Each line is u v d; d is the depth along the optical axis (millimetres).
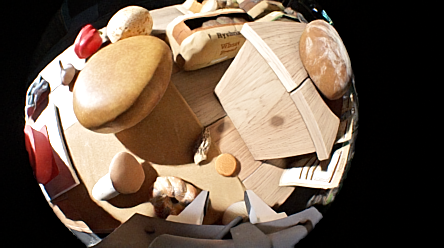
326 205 865
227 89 267
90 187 211
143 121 276
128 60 206
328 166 162
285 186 275
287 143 181
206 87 324
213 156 276
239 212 195
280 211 981
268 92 181
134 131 267
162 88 223
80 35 242
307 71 126
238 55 199
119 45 222
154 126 276
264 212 76
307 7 1042
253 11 444
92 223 179
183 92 311
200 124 293
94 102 170
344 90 90
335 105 139
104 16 1439
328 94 112
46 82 247
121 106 178
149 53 218
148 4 1604
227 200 249
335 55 81
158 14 391
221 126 299
